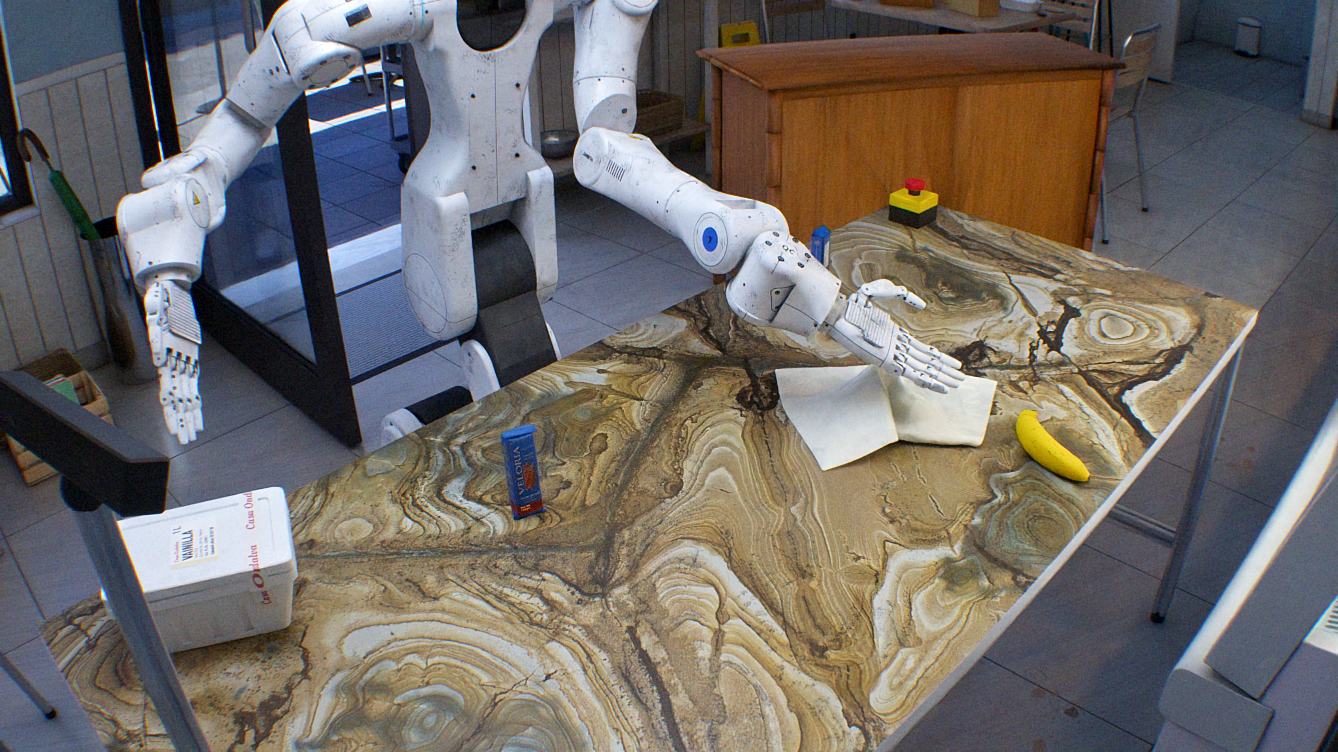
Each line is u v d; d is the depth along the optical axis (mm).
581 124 1501
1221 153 4830
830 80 2754
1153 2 5915
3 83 2560
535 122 3590
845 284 1744
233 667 987
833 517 1204
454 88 1374
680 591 1099
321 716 937
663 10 4211
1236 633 890
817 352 1542
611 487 1261
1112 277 1773
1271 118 5538
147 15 2687
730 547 1161
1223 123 5349
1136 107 3860
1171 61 5995
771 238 1245
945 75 2870
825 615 1062
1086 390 1439
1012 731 1791
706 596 1092
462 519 1208
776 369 1497
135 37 2736
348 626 1048
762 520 1202
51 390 506
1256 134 5198
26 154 2472
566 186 4250
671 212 1351
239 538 1007
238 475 2519
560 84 4034
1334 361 2955
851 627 1046
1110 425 1358
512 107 1454
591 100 1488
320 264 2369
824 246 1643
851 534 1176
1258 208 4146
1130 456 1294
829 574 1118
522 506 1196
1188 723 962
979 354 1532
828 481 1265
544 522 1203
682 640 1035
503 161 1492
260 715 933
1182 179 4435
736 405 1418
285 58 1246
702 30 4481
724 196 1326
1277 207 4171
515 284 1590
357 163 4674
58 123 2658
